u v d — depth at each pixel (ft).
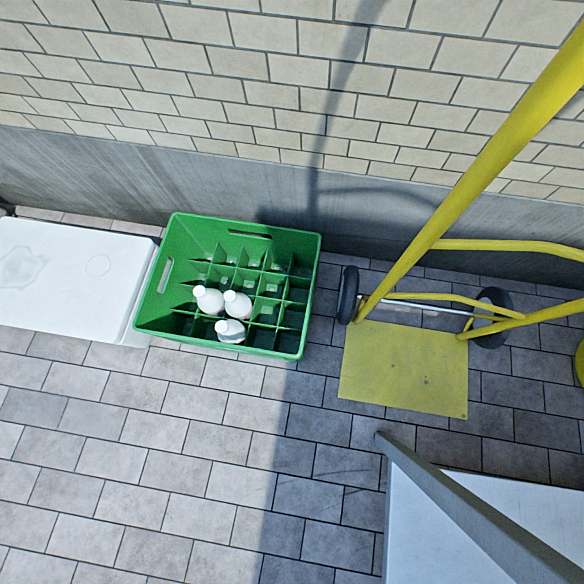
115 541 2.735
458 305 3.451
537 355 3.275
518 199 2.203
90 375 3.193
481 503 1.268
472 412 3.091
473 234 2.747
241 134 2.067
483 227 2.615
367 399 3.111
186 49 1.561
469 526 1.206
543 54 1.319
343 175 2.268
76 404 3.102
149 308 2.642
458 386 3.152
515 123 0.719
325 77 1.582
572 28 1.216
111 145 2.382
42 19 1.536
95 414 3.072
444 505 1.426
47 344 3.294
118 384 3.165
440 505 1.465
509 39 1.287
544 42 1.277
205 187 2.735
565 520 2.168
